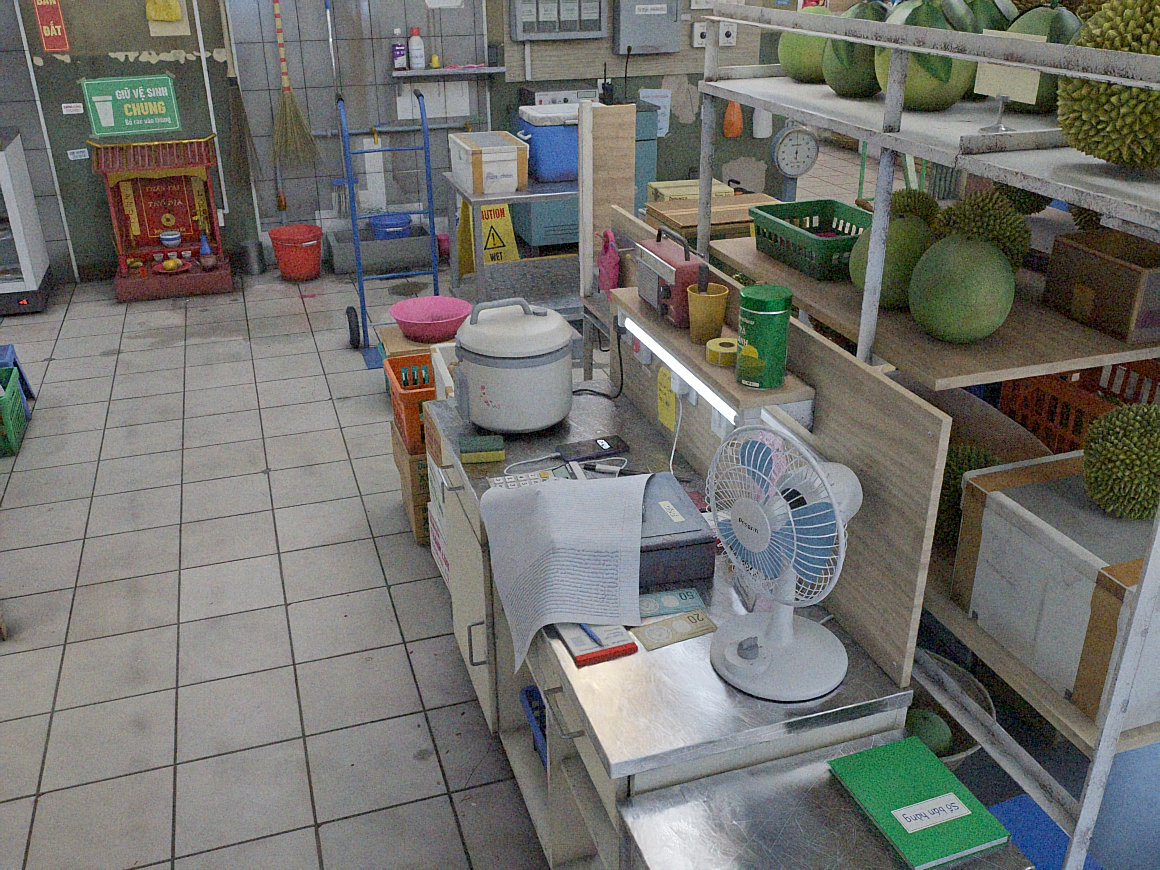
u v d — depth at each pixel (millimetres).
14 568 3281
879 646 1598
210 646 2913
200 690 2743
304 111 6008
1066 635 1452
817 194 7906
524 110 4766
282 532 3468
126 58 5624
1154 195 1198
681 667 1608
